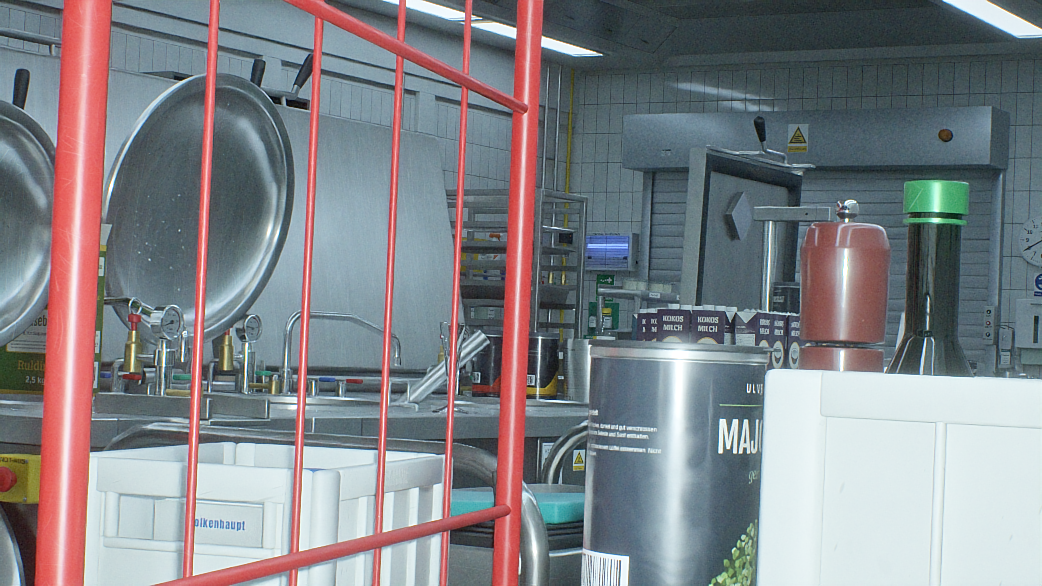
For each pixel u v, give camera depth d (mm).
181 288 4565
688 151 13632
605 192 14360
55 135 4751
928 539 968
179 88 4331
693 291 6500
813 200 13485
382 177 5915
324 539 1382
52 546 920
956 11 11422
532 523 1764
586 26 13083
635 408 1040
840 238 1182
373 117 12488
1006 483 951
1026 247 12733
